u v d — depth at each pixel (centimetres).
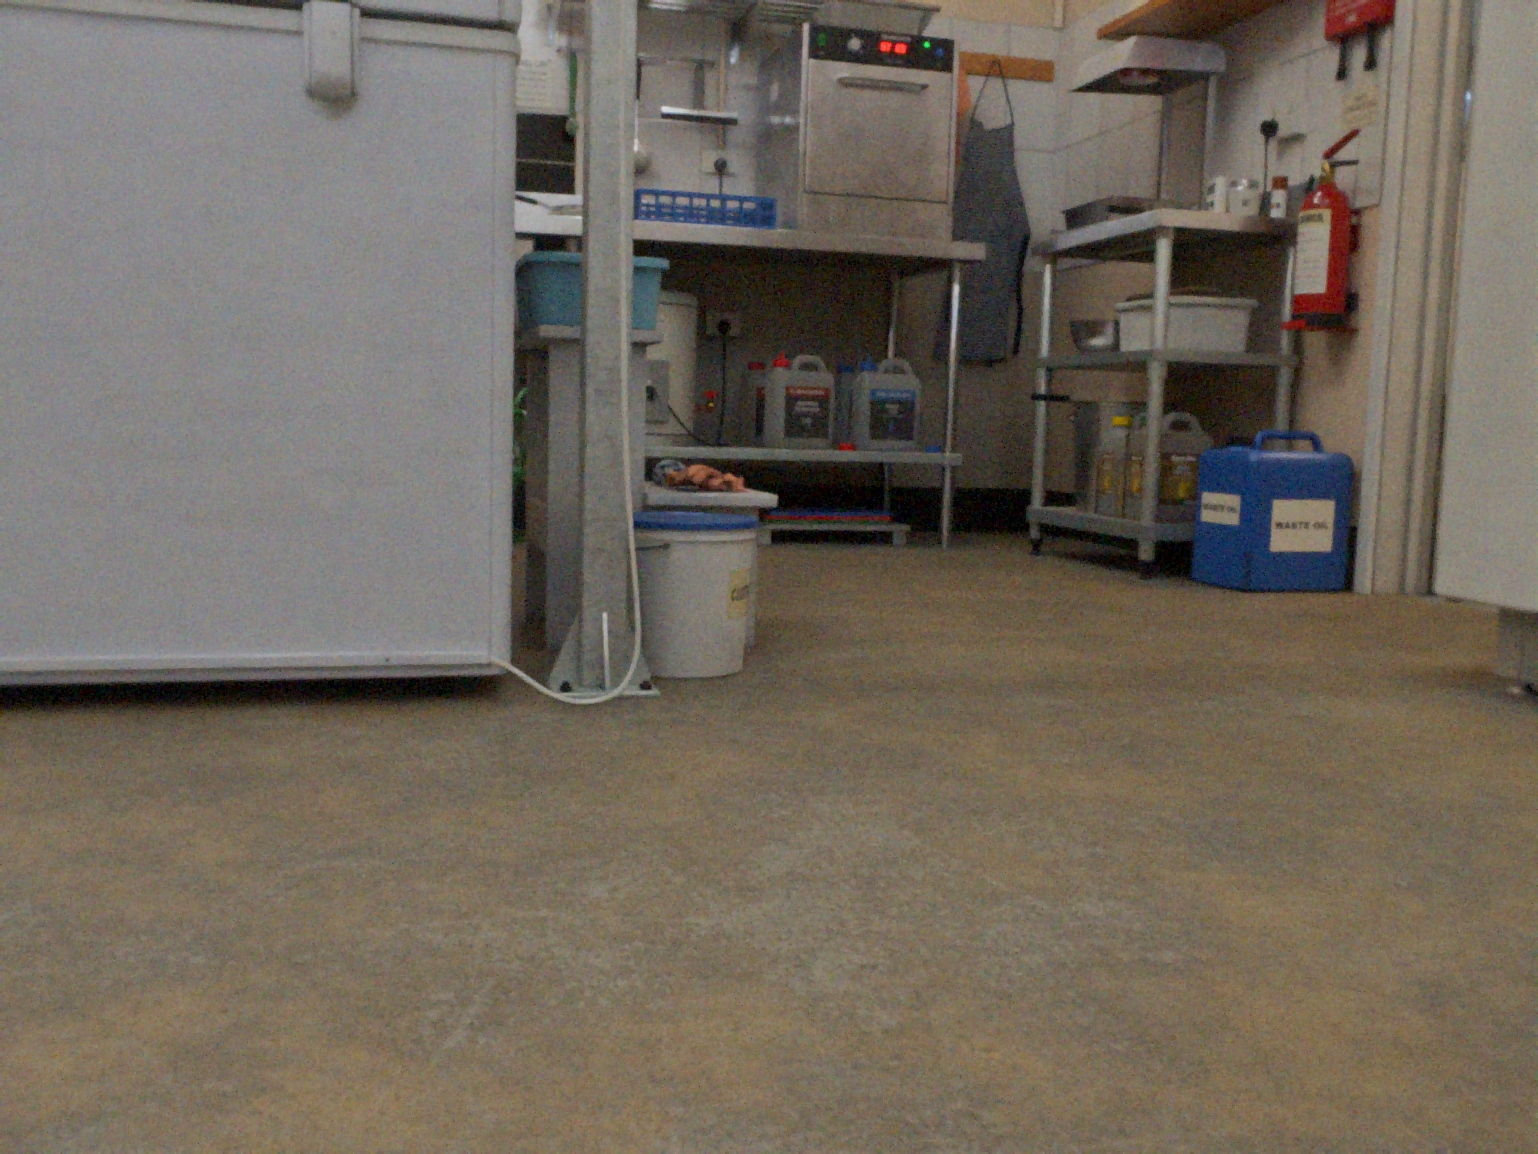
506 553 177.8
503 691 186.3
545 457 247.8
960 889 111.8
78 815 125.0
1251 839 127.9
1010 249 484.1
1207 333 352.4
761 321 467.9
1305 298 333.2
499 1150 70.2
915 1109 75.6
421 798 133.7
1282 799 142.3
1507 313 193.5
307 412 169.2
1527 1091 79.8
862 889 111.1
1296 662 228.9
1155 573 366.9
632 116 180.0
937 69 411.6
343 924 100.4
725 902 107.2
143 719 163.7
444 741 157.1
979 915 106.0
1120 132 443.3
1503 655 208.9
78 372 162.2
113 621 166.1
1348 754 163.4
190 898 104.8
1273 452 326.1
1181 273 410.5
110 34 159.3
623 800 135.0
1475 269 199.1
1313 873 118.5
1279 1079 80.4
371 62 166.8
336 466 170.7
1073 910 107.7
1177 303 349.8
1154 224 339.5
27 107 158.0
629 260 181.9
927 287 481.6
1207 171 381.4
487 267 172.7
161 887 107.0
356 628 173.4
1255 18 374.4
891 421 419.7
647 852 119.0
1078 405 389.8
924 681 202.4
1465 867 121.4
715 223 394.0
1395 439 327.4
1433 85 319.8
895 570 355.7
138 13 159.3
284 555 170.3
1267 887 114.5
